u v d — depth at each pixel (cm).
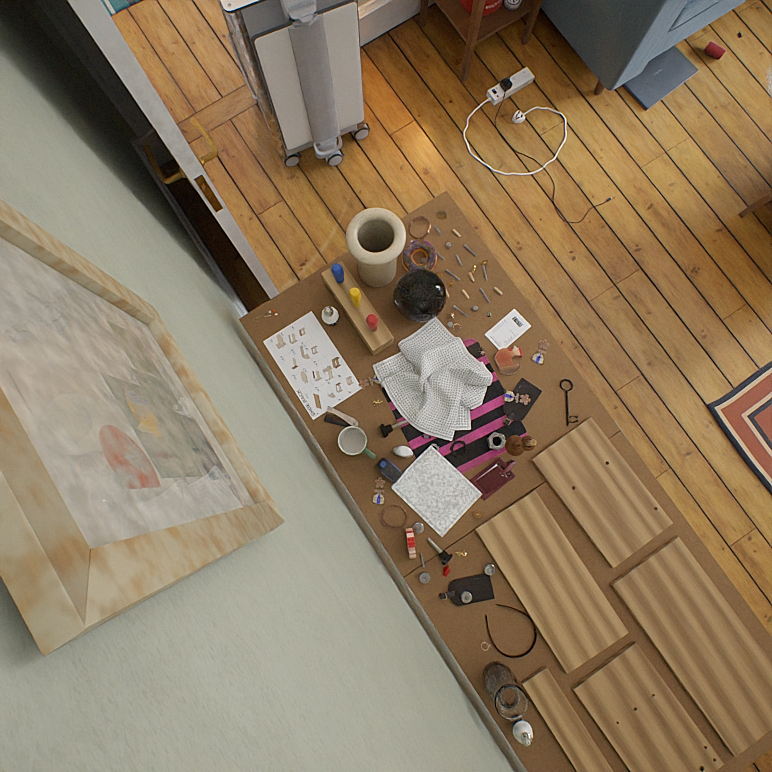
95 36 87.9
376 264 134.9
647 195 241.1
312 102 193.2
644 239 238.0
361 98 204.1
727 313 232.7
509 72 250.7
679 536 147.4
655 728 138.6
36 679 20.1
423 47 253.0
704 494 221.4
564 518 148.4
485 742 123.5
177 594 33.7
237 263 237.9
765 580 216.2
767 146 244.1
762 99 247.6
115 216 91.8
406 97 249.2
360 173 243.8
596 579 145.9
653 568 144.5
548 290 234.9
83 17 84.2
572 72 250.4
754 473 221.9
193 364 78.4
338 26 167.9
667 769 137.2
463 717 115.3
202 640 33.2
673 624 142.3
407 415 152.0
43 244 40.2
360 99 204.4
